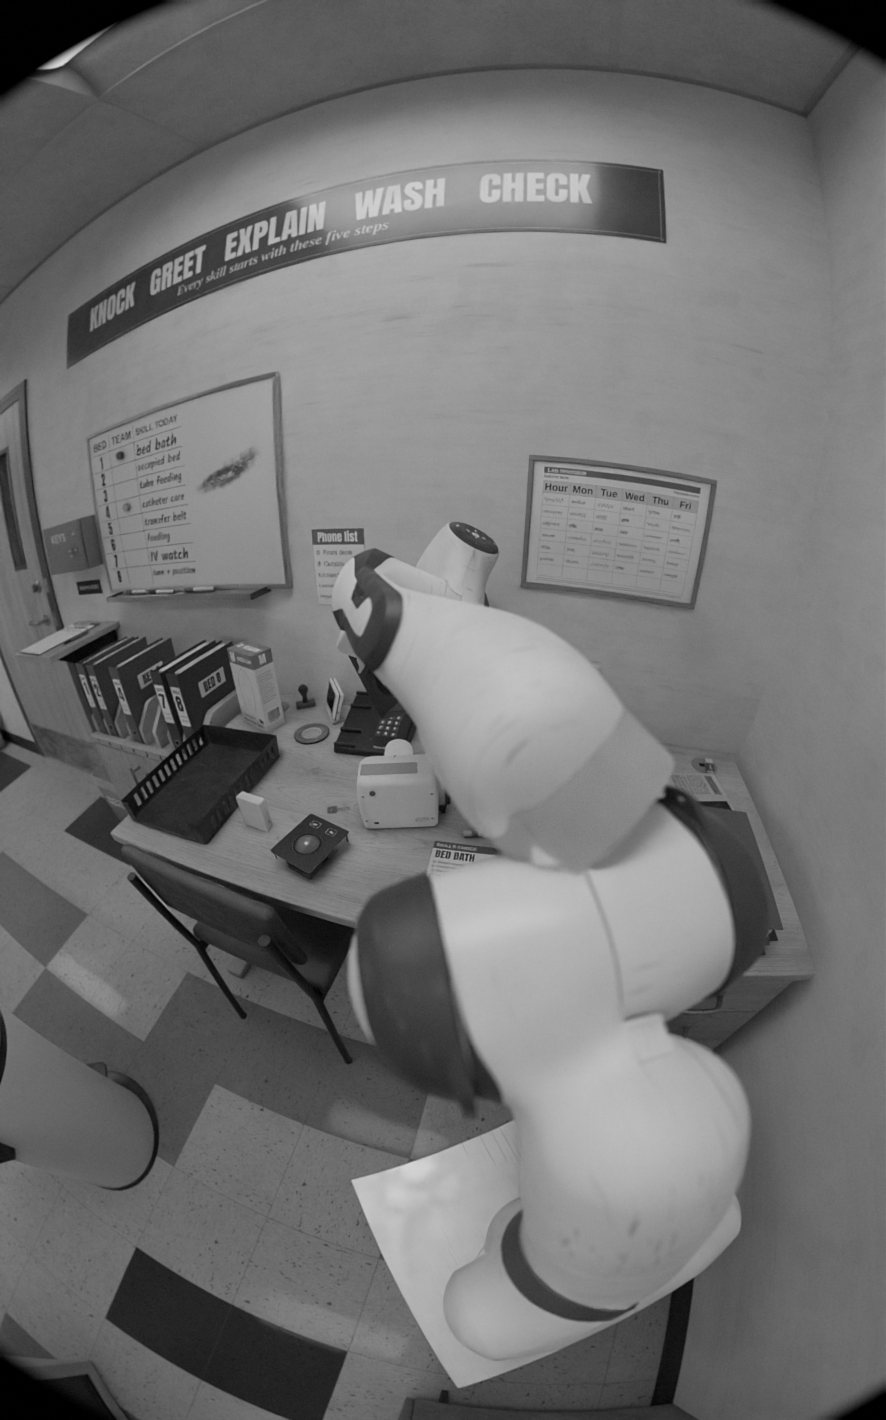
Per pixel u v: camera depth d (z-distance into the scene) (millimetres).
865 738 609
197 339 816
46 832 1619
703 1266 136
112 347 822
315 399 895
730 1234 154
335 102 349
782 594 913
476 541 483
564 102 326
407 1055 140
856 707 644
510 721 175
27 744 2169
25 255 457
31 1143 332
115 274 664
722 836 189
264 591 1176
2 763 2034
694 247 529
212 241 632
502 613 268
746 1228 395
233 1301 354
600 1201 92
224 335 809
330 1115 888
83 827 1697
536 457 888
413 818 878
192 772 1004
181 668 1118
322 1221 619
